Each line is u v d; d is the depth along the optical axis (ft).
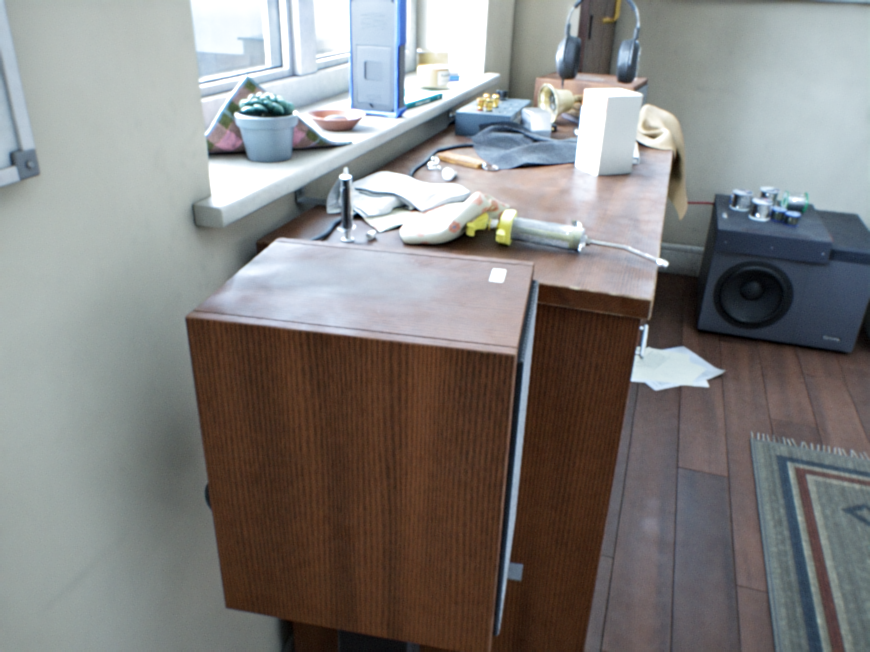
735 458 6.358
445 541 1.962
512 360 1.681
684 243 10.135
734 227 8.026
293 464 1.946
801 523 5.592
